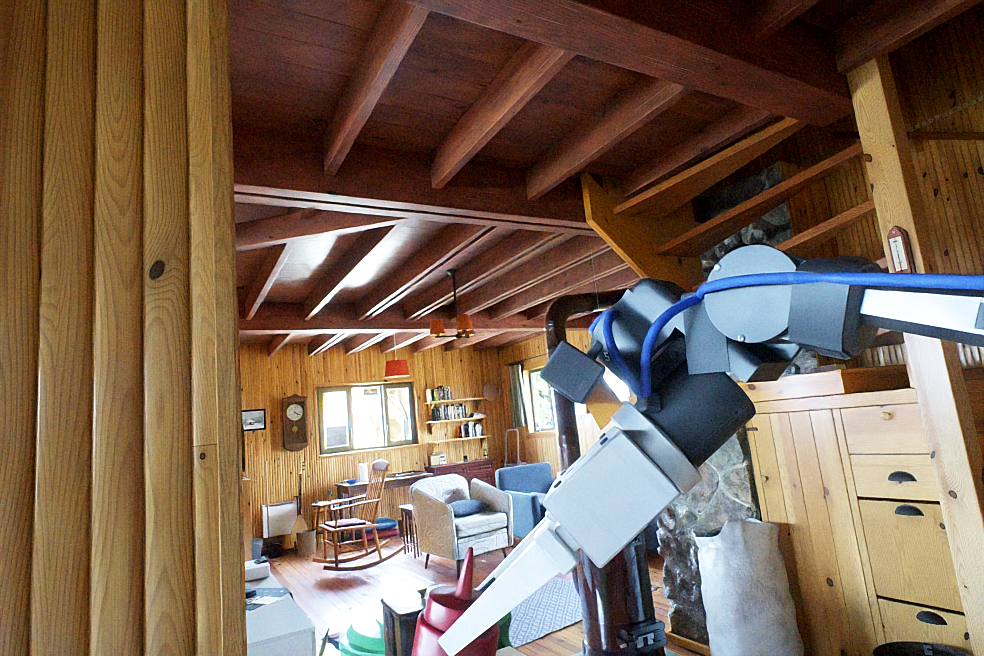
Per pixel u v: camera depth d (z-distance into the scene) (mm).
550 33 1621
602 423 365
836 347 290
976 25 2906
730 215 2837
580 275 5158
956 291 258
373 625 1853
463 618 339
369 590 4998
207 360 800
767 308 310
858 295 285
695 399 342
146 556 724
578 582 3015
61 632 669
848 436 2434
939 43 3046
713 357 341
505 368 9378
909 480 2217
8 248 713
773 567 2514
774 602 2466
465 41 2037
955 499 1882
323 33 1923
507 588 332
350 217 2994
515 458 9127
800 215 3372
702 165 2784
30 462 686
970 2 1830
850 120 3449
